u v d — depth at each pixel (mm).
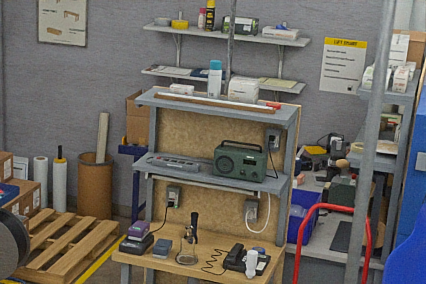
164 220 4359
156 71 6048
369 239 3842
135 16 6238
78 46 6474
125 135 6102
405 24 4863
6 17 6637
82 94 6604
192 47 6152
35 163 6706
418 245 3556
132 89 6434
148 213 4495
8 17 6630
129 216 6790
